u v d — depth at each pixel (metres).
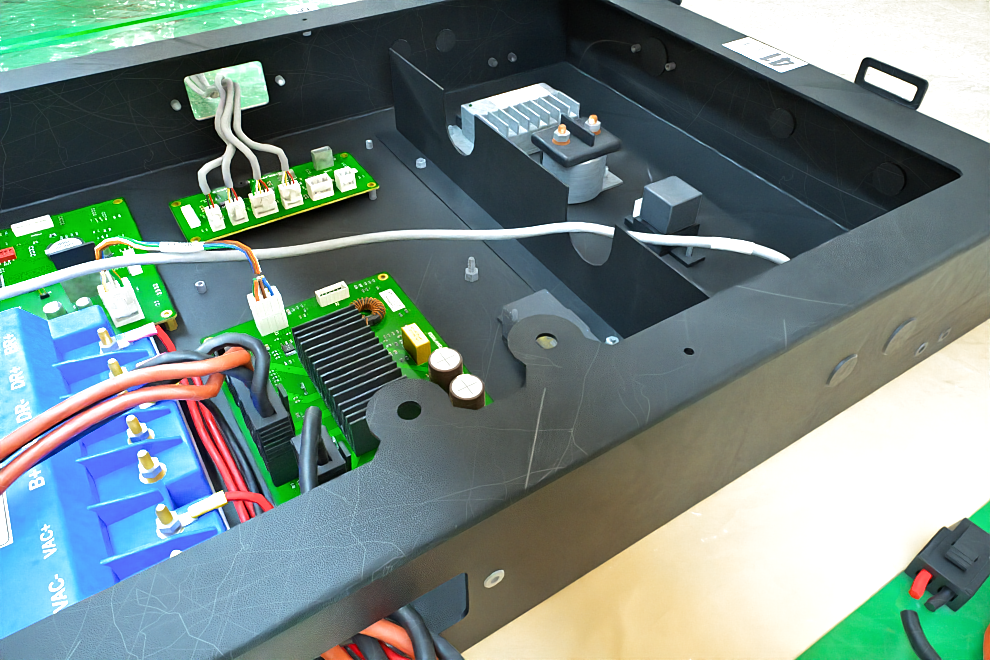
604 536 0.300
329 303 0.430
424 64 0.635
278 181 0.531
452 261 0.481
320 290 0.429
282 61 0.564
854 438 0.377
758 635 0.300
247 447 0.367
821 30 2.898
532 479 0.239
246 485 0.347
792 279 0.317
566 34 0.701
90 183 0.539
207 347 0.304
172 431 0.336
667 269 0.366
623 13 0.624
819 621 0.305
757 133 0.548
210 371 0.286
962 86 2.527
